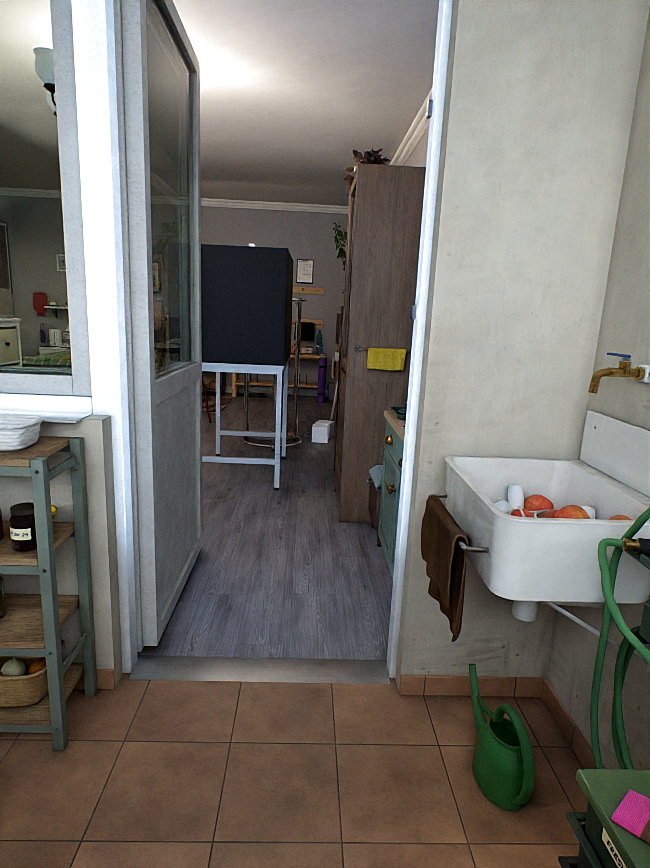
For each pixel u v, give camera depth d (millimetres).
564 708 1659
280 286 3441
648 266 1332
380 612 2279
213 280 3426
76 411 1626
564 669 1673
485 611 1737
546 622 1753
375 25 2761
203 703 1709
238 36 2937
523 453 1621
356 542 2966
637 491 1320
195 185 2345
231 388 8016
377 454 3159
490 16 1360
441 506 1396
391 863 1237
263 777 1449
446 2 1415
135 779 1425
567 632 1663
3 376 1612
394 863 1237
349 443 3138
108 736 1562
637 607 1326
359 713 1697
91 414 1622
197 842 1265
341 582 2518
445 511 1356
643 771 896
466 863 1245
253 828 1305
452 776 1479
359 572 2623
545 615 1747
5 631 1467
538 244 1487
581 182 1455
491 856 1264
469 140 1423
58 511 1617
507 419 1596
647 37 1370
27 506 1419
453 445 1609
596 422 1512
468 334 1537
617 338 1453
